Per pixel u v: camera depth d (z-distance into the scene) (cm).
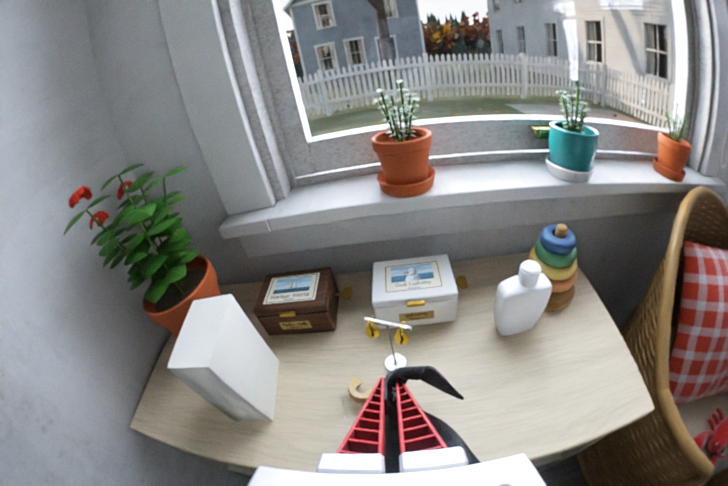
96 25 20.7
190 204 46.1
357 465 8.7
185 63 28.8
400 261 43.2
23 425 10.0
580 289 39.4
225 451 28.2
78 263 28.3
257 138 38.9
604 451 34.7
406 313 38.8
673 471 15.7
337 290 47.4
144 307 34.0
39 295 19.8
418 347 38.1
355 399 31.5
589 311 35.7
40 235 20.7
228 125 35.7
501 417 27.7
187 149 39.3
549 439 23.7
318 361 38.8
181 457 40.3
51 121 19.9
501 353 34.6
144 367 39.3
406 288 38.5
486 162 45.1
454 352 36.4
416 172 37.1
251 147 38.1
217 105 33.6
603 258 52.0
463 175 42.0
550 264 35.0
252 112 36.3
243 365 29.1
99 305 31.8
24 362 14.4
